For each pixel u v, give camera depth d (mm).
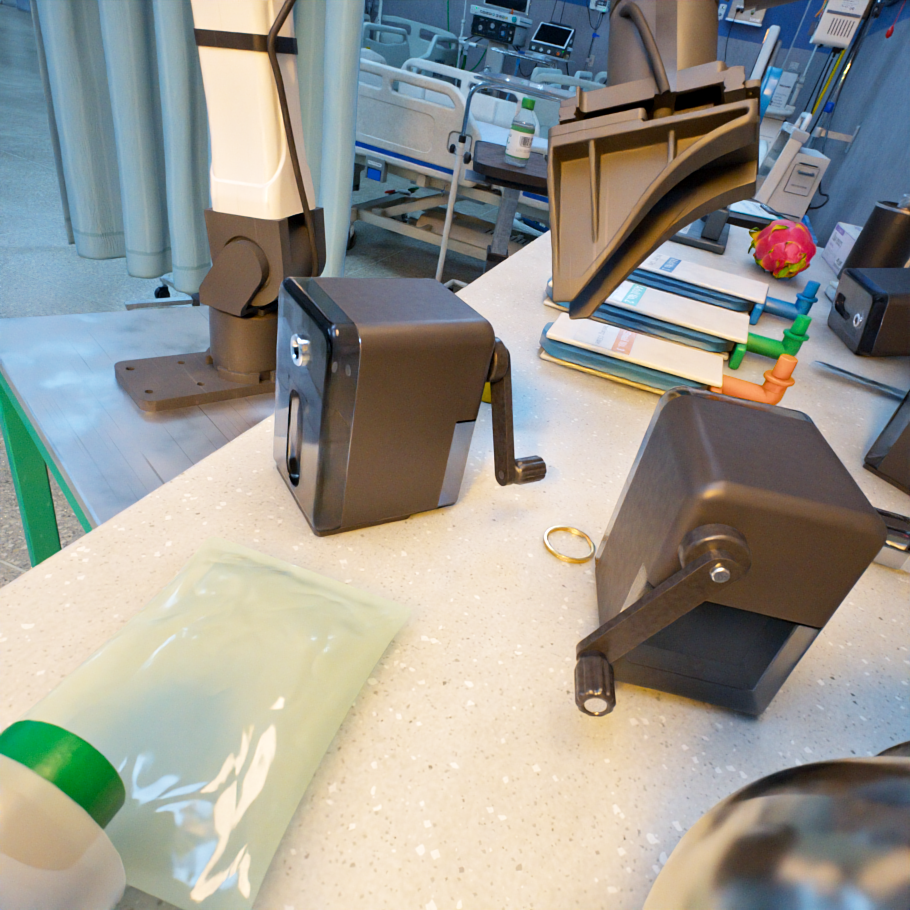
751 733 293
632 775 263
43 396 511
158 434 500
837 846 123
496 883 221
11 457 641
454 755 255
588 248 358
